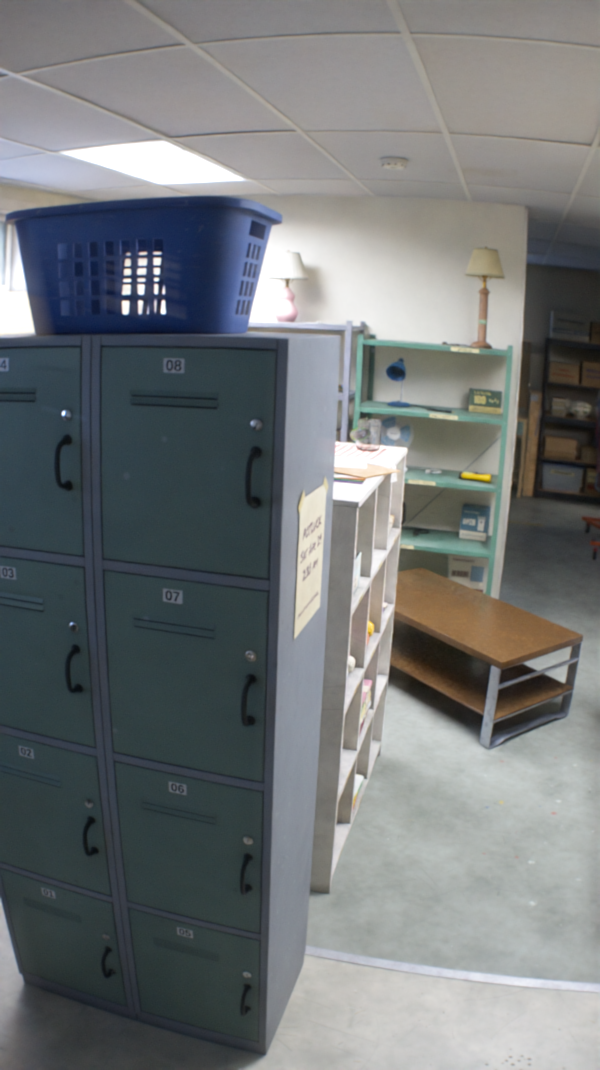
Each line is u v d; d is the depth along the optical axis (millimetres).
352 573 2253
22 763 1773
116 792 1720
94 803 1747
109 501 1516
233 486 1441
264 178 4260
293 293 4858
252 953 1763
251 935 1745
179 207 1360
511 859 2781
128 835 1748
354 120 2806
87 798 1748
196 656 1560
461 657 4170
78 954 1939
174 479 1467
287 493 1447
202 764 1632
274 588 1476
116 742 1676
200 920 1773
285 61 2083
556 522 7801
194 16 1686
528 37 1671
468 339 4853
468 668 4039
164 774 1666
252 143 3310
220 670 1555
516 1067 1827
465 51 1867
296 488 1505
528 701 3688
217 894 1732
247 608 1502
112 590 1569
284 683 1590
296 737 1756
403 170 3795
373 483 2430
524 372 8929
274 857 1688
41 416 1504
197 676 1573
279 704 1570
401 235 4766
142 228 1392
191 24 1747
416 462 5169
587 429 8951
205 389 1403
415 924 2448
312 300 5038
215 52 1997
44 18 1611
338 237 4872
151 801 1697
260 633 1510
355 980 2197
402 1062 1873
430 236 4721
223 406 1403
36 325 1542
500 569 5207
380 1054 1904
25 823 1833
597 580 6044
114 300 1761
